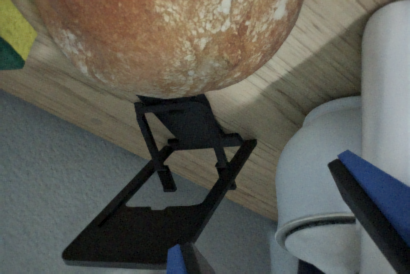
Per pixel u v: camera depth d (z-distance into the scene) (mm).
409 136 171
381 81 188
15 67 247
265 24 165
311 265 359
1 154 328
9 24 239
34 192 335
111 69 170
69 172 356
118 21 151
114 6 148
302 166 250
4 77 306
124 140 357
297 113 290
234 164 298
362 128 194
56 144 355
